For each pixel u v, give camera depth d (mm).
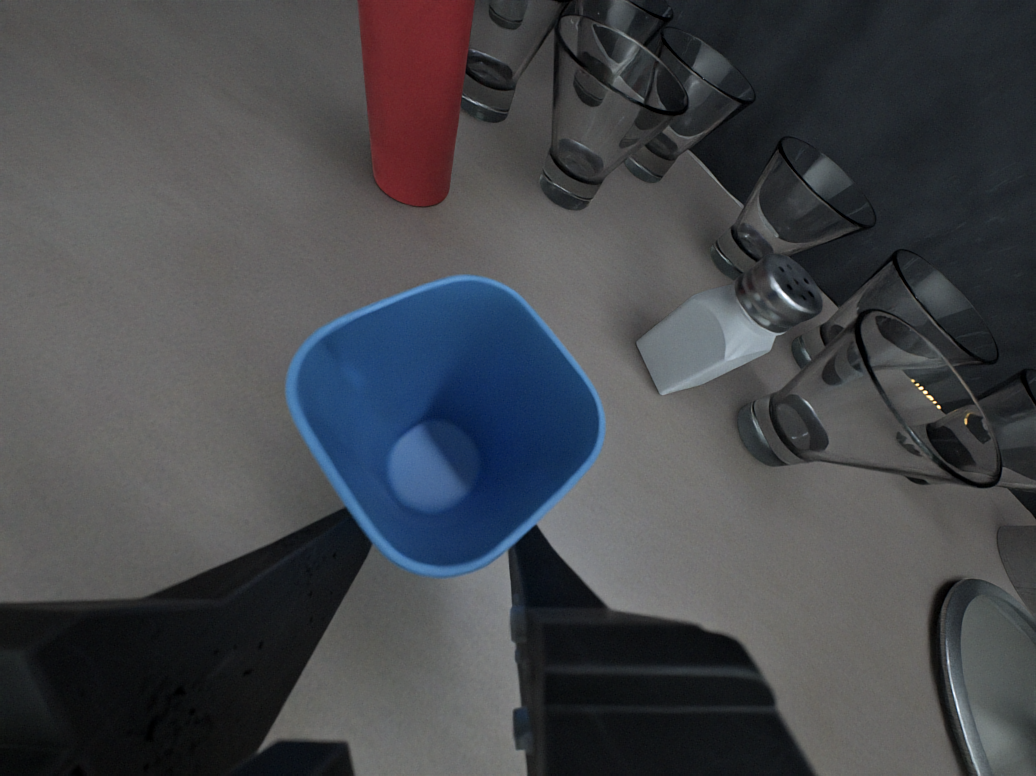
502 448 143
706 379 226
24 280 136
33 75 172
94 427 125
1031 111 240
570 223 275
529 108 328
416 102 168
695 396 242
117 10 208
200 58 215
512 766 126
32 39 180
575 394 94
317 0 284
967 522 296
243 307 161
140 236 158
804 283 166
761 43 327
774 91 339
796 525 225
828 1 287
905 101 284
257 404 147
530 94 341
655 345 224
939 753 191
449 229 227
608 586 166
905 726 190
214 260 166
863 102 301
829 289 382
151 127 183
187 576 118
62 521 112
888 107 293
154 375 138
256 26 245
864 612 214
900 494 279
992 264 293
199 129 193
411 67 154
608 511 183
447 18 142
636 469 200
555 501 73
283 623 76
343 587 96
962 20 246
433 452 161
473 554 67
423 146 189
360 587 133
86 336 135
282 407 150
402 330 91
